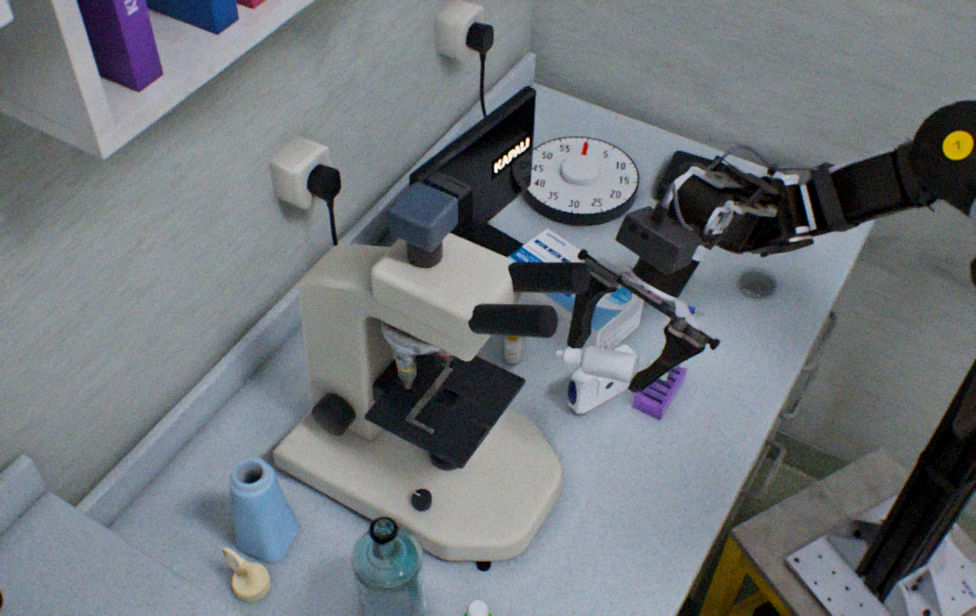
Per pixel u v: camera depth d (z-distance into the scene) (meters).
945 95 1.509
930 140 1.093
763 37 1.606
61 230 1.031
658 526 1.269
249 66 1.190
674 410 1.386
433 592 1.206
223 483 1.299
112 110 0.774
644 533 1.262
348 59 1.364
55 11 0.669
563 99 1.838
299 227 1.423
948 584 1.523
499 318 0.961
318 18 1.270
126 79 0.784
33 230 0.998
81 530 1.094
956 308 1.742
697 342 1.058
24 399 1.078
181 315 1.264
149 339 1.227
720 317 1.499
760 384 1.418
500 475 1.255
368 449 1.277
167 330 1.251
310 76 1.304
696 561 1.237
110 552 1.078
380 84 1.461
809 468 2.199
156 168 1.119
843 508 1.620
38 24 0.690
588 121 1.797
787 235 1.160
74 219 1.041
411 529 1.212
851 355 1.936
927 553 1.427
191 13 0.839
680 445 1.349
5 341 1.022
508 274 1.017
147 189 1.120
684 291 1.532
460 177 1.389
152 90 0.791
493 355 1.445
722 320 1.495
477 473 1.257
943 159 1.080
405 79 1.517
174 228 1.187
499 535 1.201
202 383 1.329
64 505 1.114
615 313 1.406
